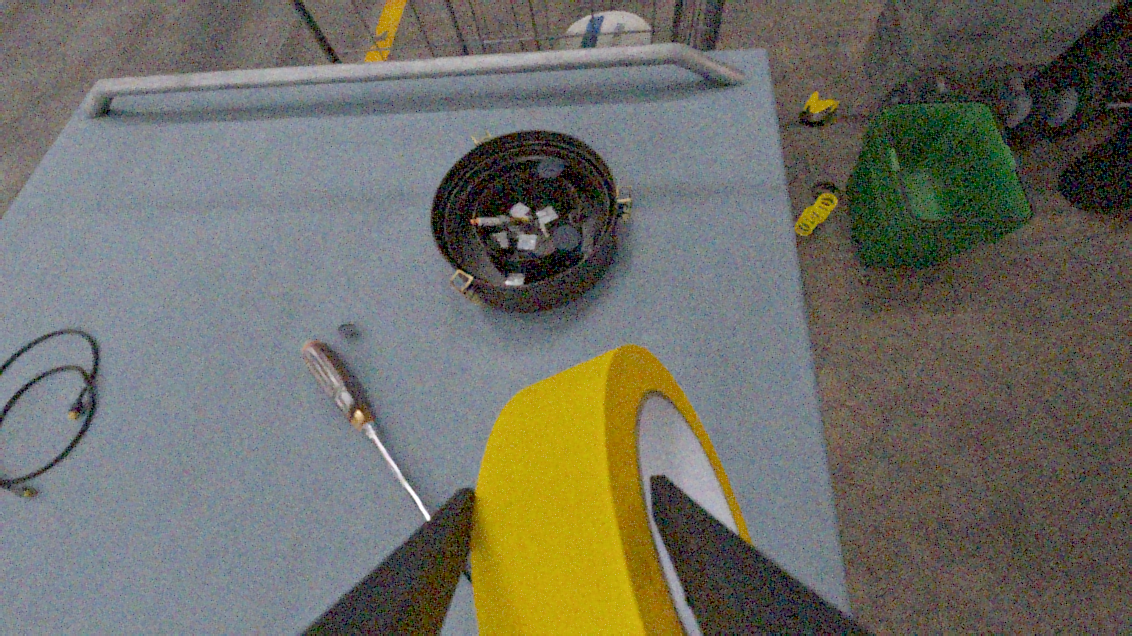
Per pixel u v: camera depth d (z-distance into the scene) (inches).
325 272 21.88
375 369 19.43
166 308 22.23
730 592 2.13
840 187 59.97
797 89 67.73
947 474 45.11
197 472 18.57
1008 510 43.26
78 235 25.11
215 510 17.83
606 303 19.29
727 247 19.63
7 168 84.57
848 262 55.55
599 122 23.53
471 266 20.89
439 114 25.32
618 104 23.88
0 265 24.94
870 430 47.62
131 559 17.48
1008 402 47.02
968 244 47.12
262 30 92.19
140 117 28.73
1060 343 48.68
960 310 51.46
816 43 71.02
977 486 44.37
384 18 88.46
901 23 57.90
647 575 3.05
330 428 18.60
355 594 2.31
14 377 21.72
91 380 20.91
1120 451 44.02
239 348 20.75
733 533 2.72
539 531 3.28
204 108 28.26
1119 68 52.60
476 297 17.94
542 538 3.25
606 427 3.52
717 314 18.45
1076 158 57.27
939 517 43.74
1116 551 40.97
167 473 18.72
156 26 98.01
